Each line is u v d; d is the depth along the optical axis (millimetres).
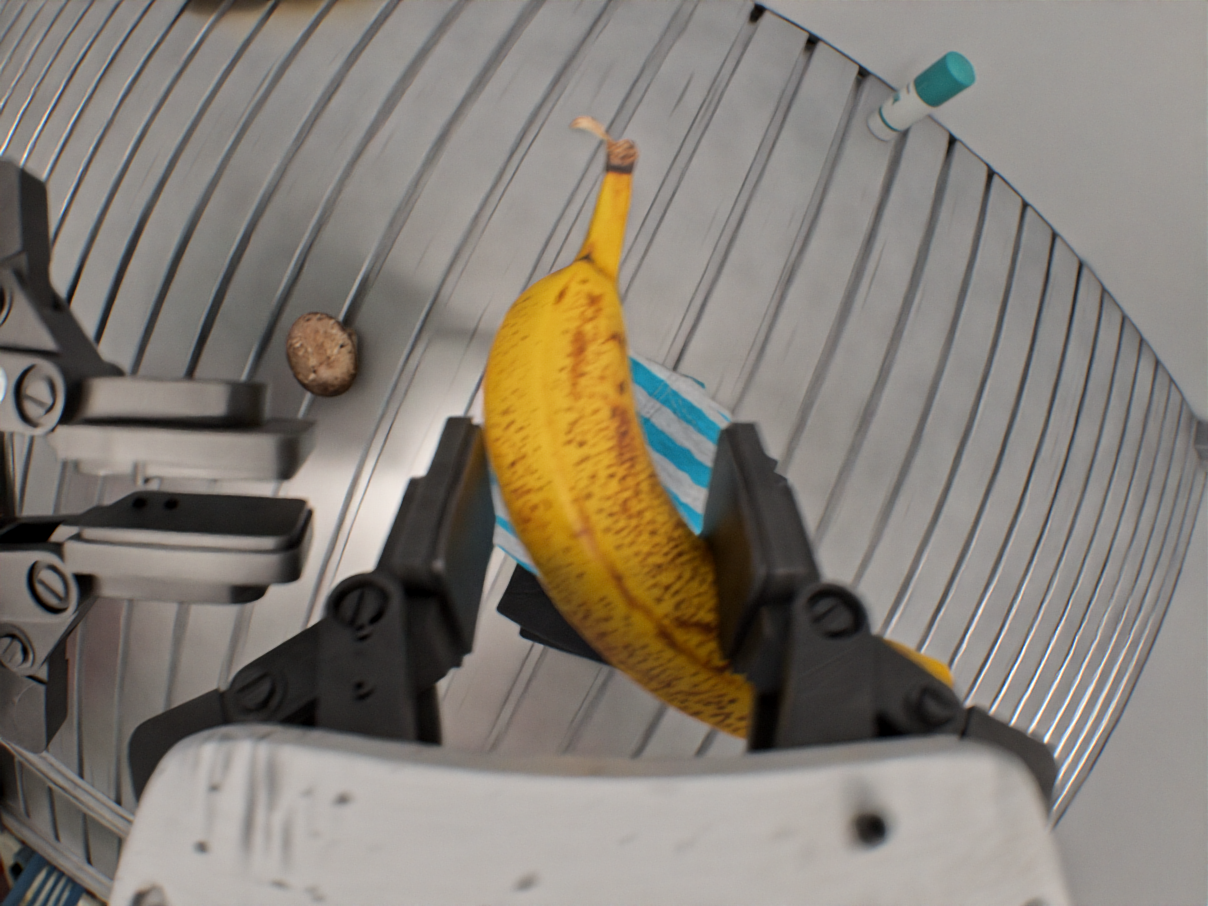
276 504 89
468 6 279
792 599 80
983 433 349
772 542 80
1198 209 205
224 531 69
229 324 282
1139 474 386
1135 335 371
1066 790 421
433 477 91
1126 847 317
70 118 243
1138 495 388
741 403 325
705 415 305
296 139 280
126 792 293
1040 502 364
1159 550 404
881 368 346
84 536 58
